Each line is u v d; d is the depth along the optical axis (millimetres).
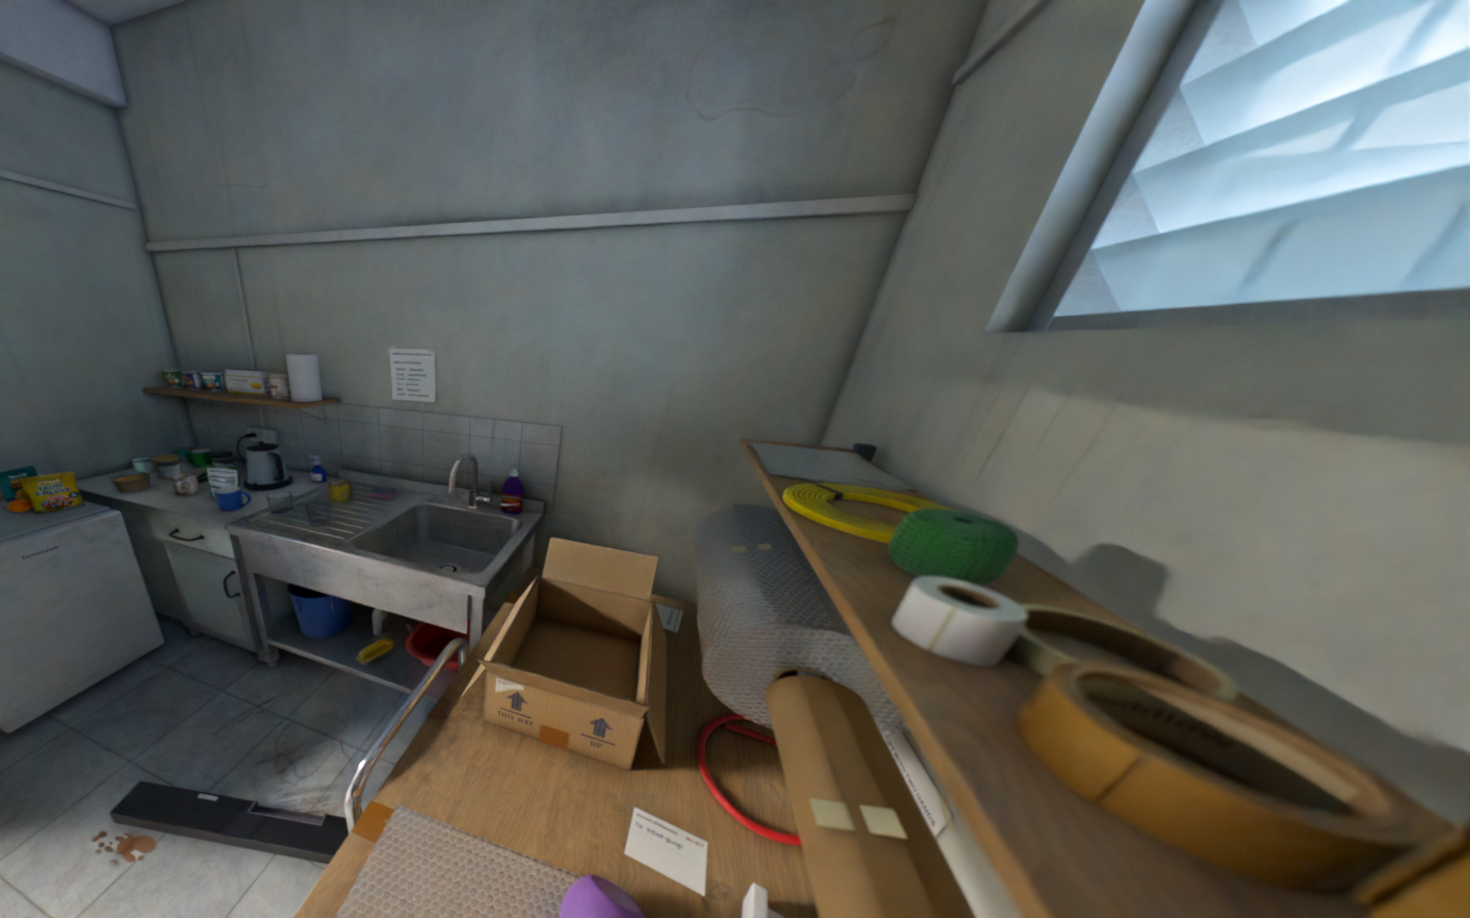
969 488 616
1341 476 287
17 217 1489
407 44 1233
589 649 981
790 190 1049
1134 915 162
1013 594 377
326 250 1560
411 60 1244
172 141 1629
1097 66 554
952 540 370
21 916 965
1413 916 126
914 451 766
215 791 1239
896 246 1010
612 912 478
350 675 1674
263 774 1291
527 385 1468
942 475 679
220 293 1810
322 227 1533
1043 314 613
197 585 1667
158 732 1413
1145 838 189
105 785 1245
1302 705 283
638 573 976
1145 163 523
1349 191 345
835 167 1006
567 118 1159
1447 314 288
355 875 561
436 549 1648
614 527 1540
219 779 1272
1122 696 237
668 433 1357
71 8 1456
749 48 988
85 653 1506
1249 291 438
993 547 359
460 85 1222
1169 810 184
